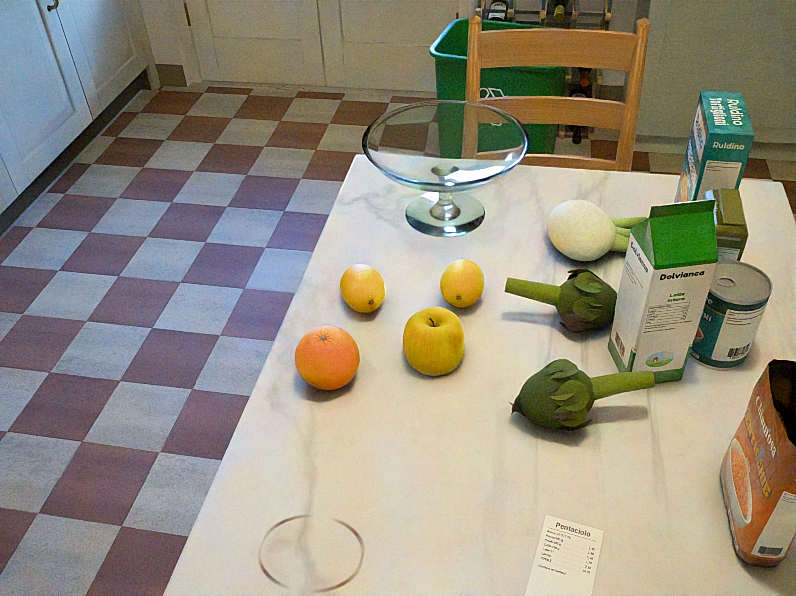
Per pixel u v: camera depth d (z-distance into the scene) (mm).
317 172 2709
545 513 773
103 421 1875
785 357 924
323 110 3061
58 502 1702
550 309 1003
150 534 1633
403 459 830
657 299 805
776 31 2336
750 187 1201
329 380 875
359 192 1229
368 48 3060
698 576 717
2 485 1742
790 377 702
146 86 3282
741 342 882
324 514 781
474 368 928
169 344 2073
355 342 901
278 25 3079
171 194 2634
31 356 2056
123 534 1636
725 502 769
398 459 830
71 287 2272
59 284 2284
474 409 879
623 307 872
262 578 731
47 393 1952
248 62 3198
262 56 3168
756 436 695
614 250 1070
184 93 3219
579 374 830
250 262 2333
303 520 777
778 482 645
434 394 899
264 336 2083
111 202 2610
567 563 731
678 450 826
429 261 1088
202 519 782
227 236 2438
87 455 1798
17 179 2423
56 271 2332
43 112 2521
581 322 938
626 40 1409
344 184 1248
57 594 1537
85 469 1768
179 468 1761
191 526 1644
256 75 3231
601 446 834
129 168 2774
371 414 879
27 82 2429
